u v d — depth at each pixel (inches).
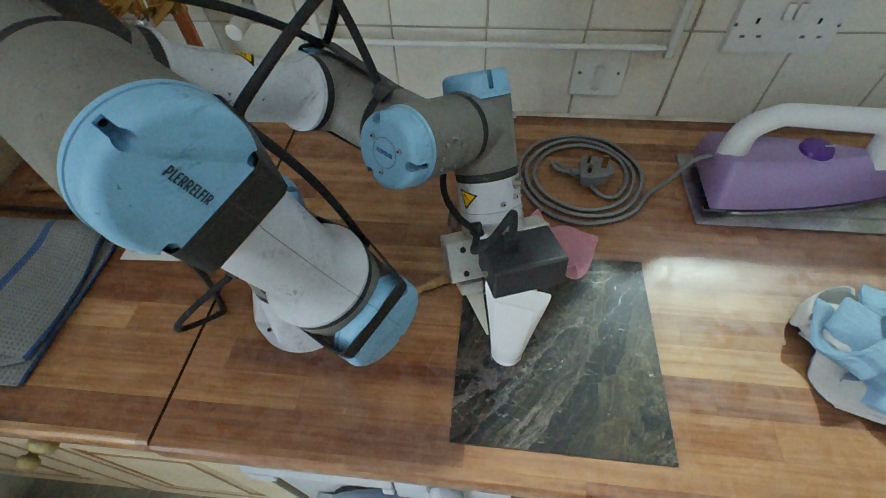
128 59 7.70
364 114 14.60
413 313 17.30
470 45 27.69
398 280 15.17
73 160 6.63
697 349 21.70
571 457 19.08
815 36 26.23
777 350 21.55
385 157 13.76
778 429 19.47
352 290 14.04
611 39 27.91
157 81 7.17
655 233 25.91
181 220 7.94
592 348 21.84
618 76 29.36
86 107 6.69
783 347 21.62
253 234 9.93
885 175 24.98
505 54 29.39
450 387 21.02
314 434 20.00
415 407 20.53
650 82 29.86
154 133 6.86
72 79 7.12
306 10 10.62
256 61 13.13
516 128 31.83
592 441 19.36
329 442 19.77
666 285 23.85
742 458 18.85
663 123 31.56
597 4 26.41
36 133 7.10
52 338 23.15
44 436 20.78
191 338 23.01
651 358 21.45
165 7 25.38
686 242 25.46
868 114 22.58
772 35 26.42
